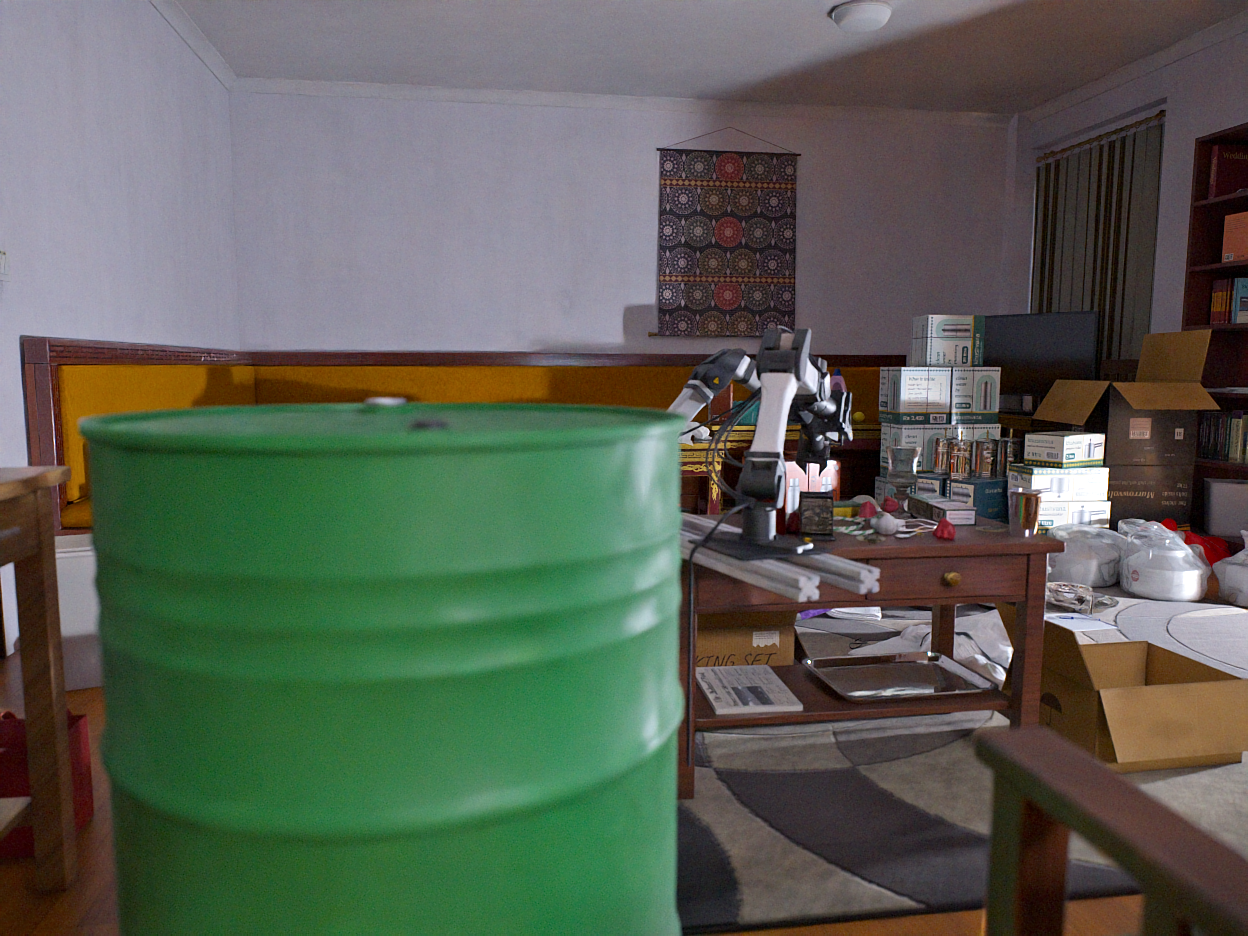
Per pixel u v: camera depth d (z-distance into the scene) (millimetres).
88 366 3459
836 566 1626
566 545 768
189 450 705
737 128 6476
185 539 723
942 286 6845
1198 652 3074
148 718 768
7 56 3089
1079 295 6263
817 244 6662
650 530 854
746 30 5052
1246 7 4711
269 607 710
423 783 733
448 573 717
